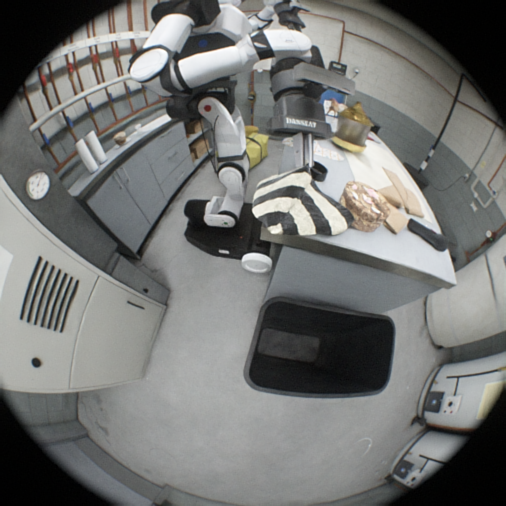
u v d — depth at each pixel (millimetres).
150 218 1217
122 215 906
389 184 344
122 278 615
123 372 583
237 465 453
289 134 228
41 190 171
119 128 761
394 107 1021
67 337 288
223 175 699
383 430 457
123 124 774
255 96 1610
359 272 314
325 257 303
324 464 395
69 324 309
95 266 487
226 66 150
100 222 761
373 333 482
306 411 686
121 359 584
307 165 238
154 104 889
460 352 484
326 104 1282
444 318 649
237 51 123
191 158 1514
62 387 179
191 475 345
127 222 972
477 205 505
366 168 374
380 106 1140
